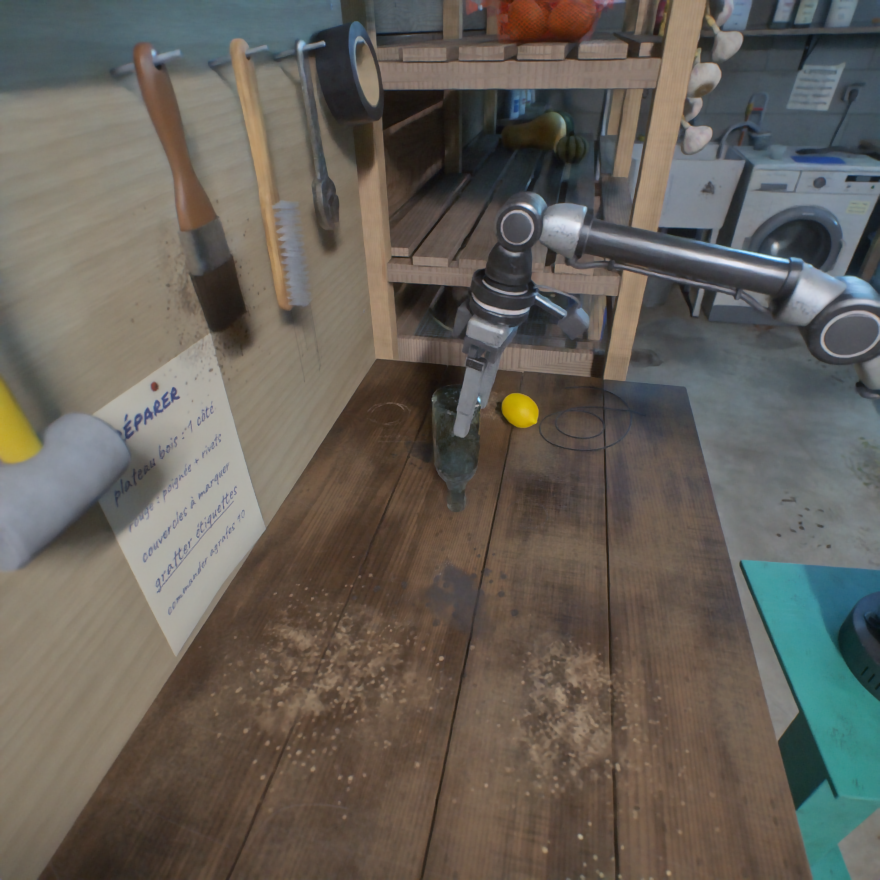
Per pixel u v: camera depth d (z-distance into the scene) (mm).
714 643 605
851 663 701
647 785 494
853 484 2112
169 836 469
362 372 1076
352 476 843
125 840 468
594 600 653
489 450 889
